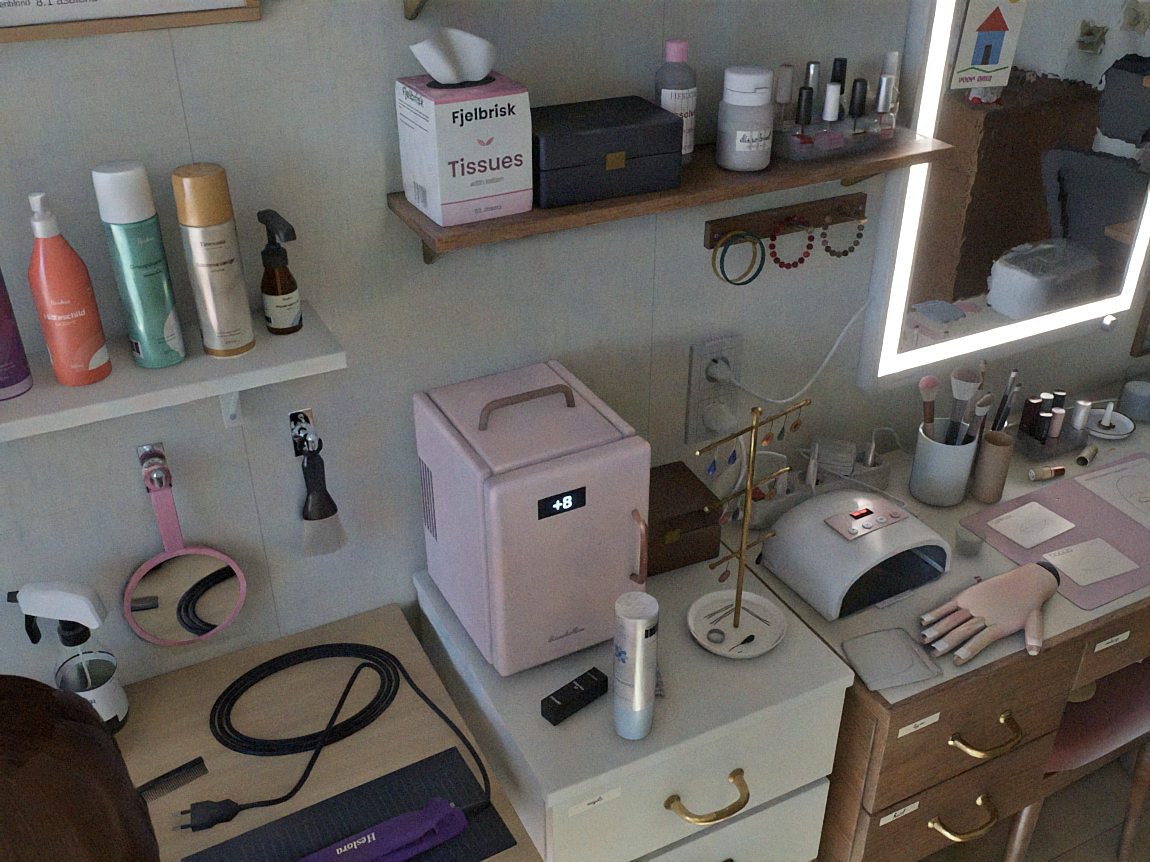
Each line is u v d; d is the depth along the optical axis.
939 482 1.610
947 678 1.326
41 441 1.149
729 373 1.497
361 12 1.094
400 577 1.449
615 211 1.158
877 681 1.311
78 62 1.002
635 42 1.243
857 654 1.351
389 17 1.108
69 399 1.011
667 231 1.384
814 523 1.461
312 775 1.201
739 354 1.525
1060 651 1.393
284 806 1.165
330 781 1.194
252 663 1.350
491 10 1.152
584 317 1.388
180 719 1.271
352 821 1.144
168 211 1.099
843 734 1.382
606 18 1.214
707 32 1.279
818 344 1.598
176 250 1.120
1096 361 1.926
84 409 1.001
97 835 0.760
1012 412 1.885
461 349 1.328
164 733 1.253
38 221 0.962
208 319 1.057
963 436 1.639
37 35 0.965
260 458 1.274
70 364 1.017
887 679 1.311
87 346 1.016
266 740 1.236
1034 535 1.565
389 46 1.121
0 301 0.974
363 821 1.144
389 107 1.151
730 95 1.220
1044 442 1.729
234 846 1.118
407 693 1.306
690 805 1.259
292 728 1.259
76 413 0.999
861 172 1.285
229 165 1.105
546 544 1.183
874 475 1.644
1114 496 1.648
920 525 1.460
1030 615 1.383
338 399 1.284
